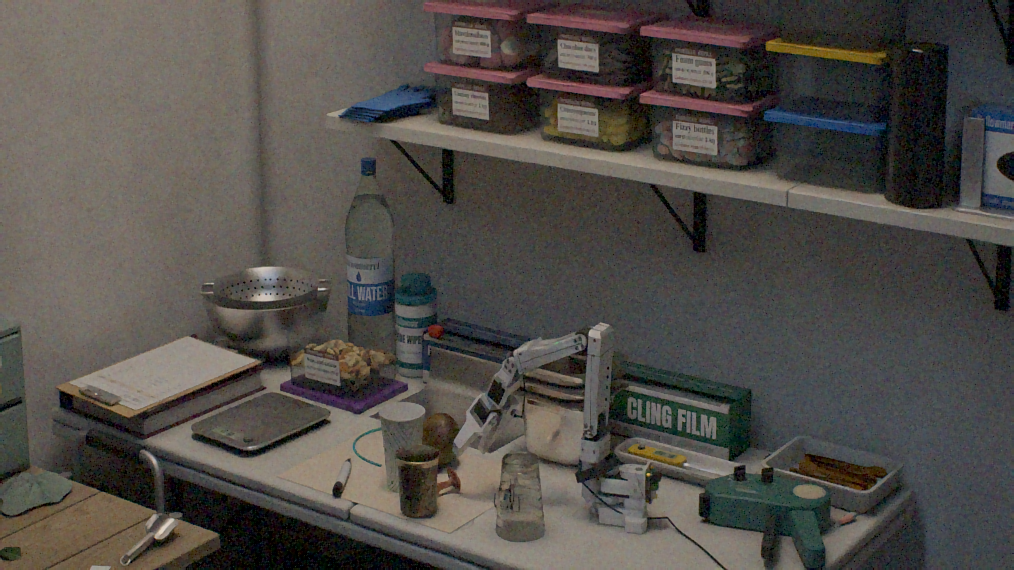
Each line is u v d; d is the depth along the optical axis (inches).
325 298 141.25
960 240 115.08
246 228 150.88
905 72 106.17
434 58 138.29
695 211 126.42
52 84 131.45
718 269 126.40
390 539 114.20
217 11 144.92
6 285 130.05
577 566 107.75
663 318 129.89
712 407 121.89
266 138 150.50
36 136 130.77
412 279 137.51
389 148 142.59
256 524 145.01
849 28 117.15
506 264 137.61
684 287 128.36
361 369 132.61
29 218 131.13
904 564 121.60
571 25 120.81
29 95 129.75
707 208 126.07
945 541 119.44
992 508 116.96
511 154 123.95
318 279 143.54
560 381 120.14
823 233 120.95
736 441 122.63
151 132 140.42
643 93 118.60
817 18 118.41
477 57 127.97
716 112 115.34
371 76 142.41
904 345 118.78
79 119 134.05
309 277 145.28
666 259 128.85
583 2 129.24
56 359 134.93
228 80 146.95
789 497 111.75
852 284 120.31
